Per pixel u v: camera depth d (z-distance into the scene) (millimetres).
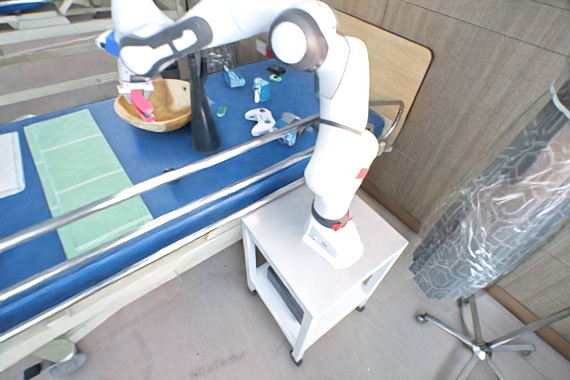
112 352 1267
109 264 824
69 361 1128
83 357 1190
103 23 1994
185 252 1052
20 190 940
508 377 1310
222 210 1002
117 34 715
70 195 927
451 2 1148
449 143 1403
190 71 889
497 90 1148
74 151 1070
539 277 1324
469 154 1346
